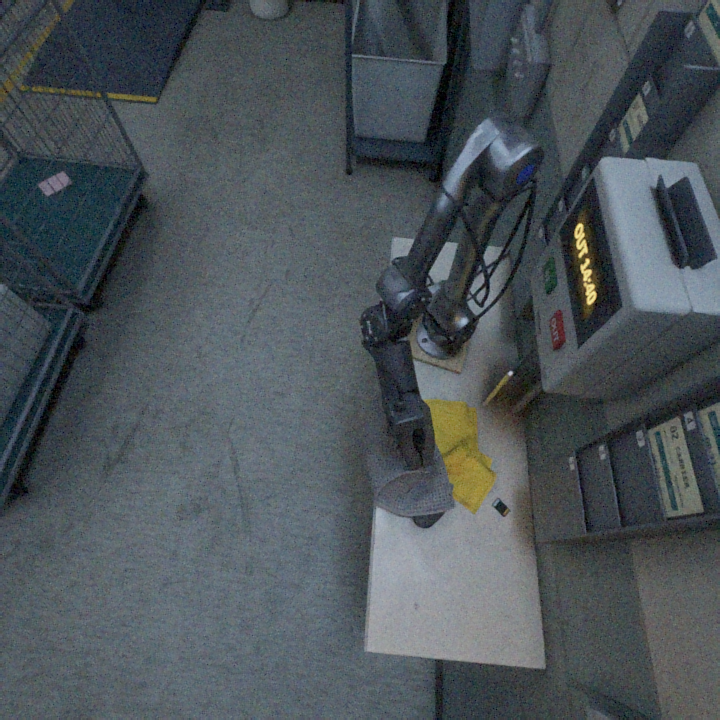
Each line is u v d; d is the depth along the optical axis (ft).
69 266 6.134
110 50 9.286
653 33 1.540
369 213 7.636
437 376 2.884
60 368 5.526
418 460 2.274
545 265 1.777
